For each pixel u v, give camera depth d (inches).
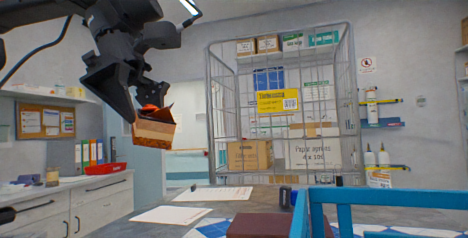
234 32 141.97
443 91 117.15
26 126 89.50
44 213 68.56
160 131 12.70
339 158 54.03
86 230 80.30
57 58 102.75
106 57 13.47
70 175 91.73
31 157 91.02
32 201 65.94
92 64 13.37
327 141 54.64
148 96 18.09
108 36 15.86
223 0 123.58
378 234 13.99
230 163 60.03
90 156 98.20
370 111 119.20
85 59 13.21
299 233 8.48
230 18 142.13
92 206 82.73
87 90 114.99
